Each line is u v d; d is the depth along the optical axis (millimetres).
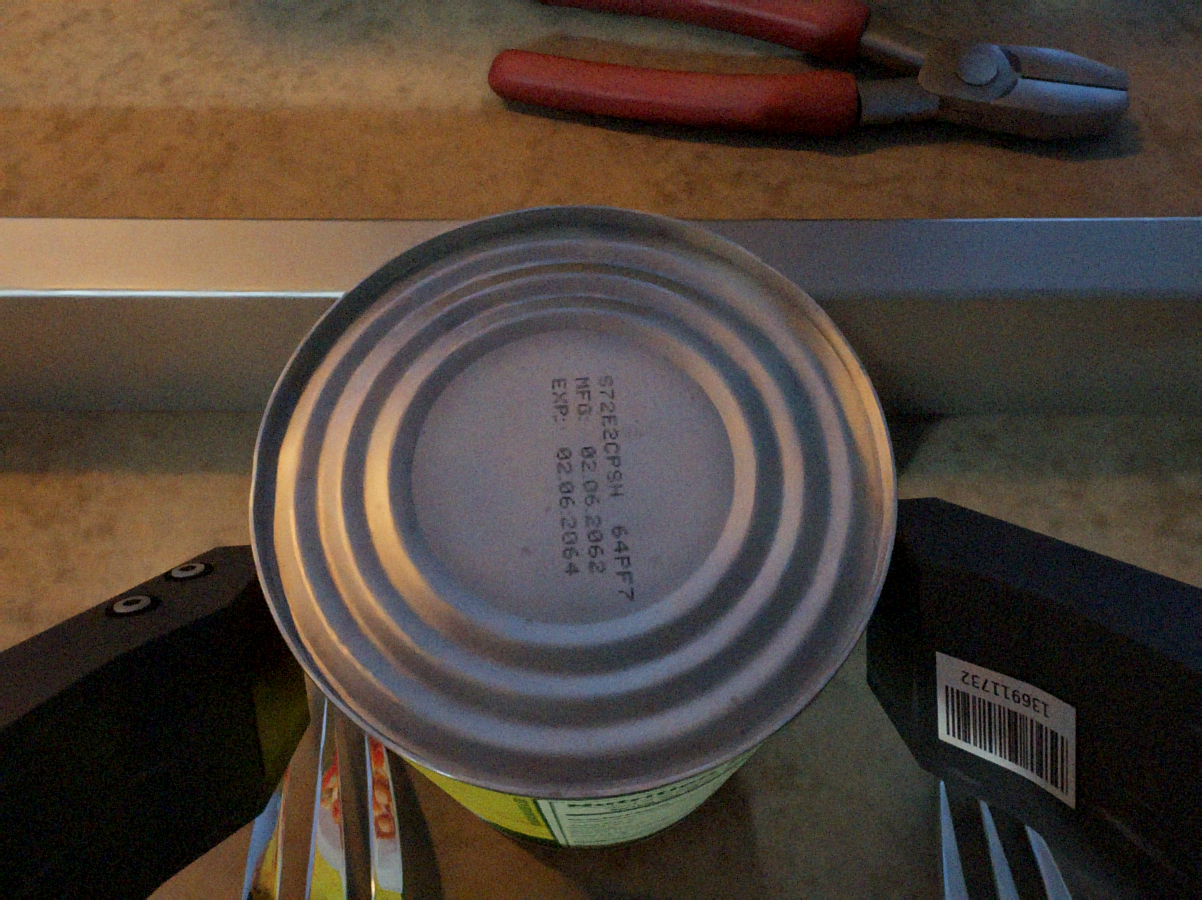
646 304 124
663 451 115
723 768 109
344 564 109
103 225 193
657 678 102
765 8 272
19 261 189
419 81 279
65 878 85
